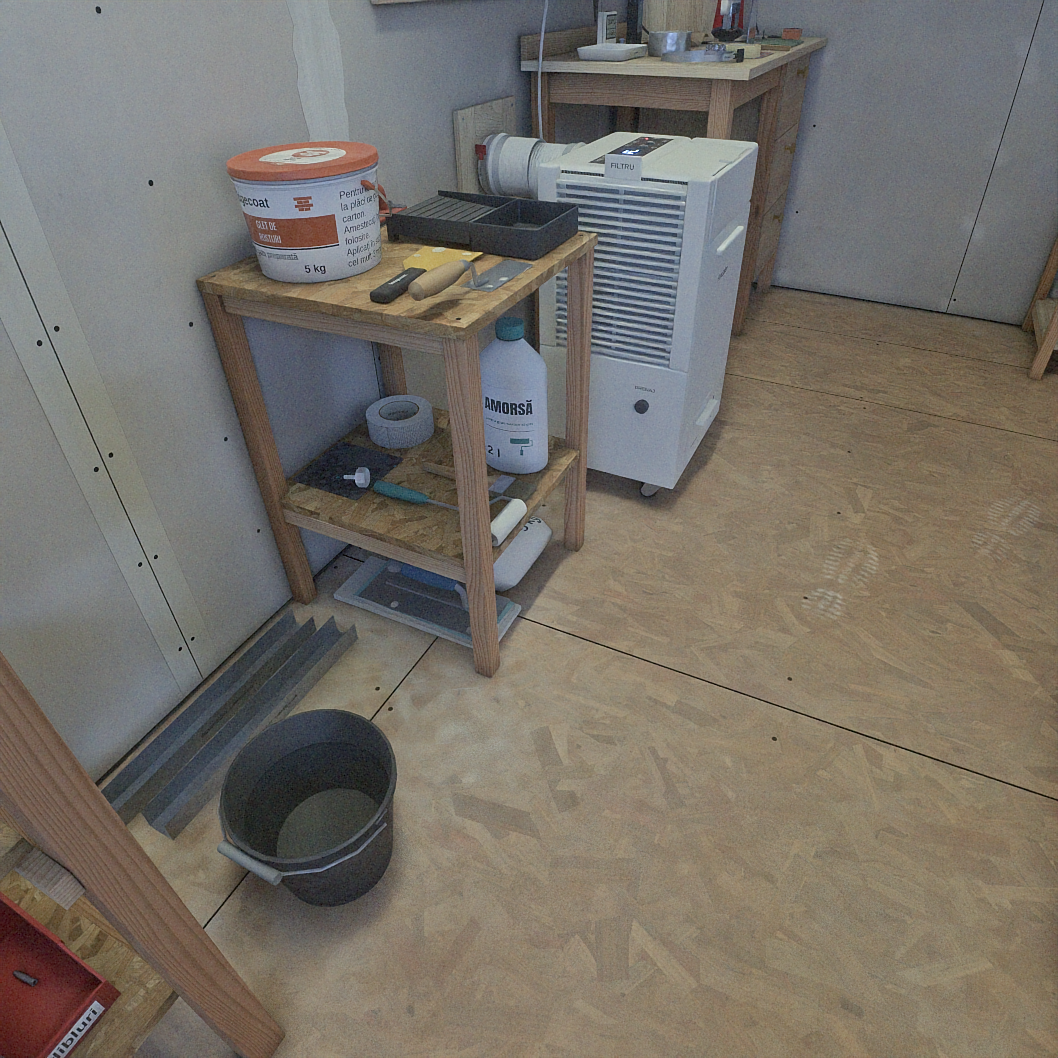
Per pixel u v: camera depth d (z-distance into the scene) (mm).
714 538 1577
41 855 513
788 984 878
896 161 2366
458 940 930
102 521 1007
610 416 1562
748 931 931
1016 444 1863
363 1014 861
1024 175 2222
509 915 955
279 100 1082
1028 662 1278
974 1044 814
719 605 1414
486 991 881
